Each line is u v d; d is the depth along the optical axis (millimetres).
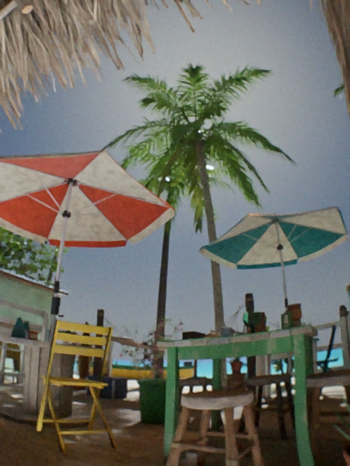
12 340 2222
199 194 7870
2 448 1306
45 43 1459
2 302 3390
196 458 1351
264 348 1350
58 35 1470
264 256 4690
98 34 1569
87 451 1442
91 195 3550
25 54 1525
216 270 6443
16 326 2513
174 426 1383
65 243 4134
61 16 1393
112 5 1377
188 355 1557
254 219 3664
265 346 1352
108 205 3576
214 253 4416
